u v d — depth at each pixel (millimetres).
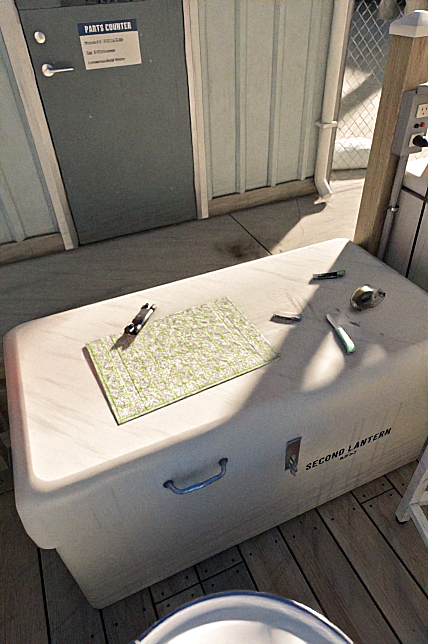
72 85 2286
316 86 2865
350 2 2634
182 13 2297
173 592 1270
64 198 2604
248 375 1061
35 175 2491
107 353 1135
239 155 2908
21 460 908
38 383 1070
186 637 602
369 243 1552
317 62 2773
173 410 986
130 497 913
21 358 1143
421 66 1212
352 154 3624
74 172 2544
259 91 2731
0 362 1828
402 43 1190
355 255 1472
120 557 1090
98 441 929
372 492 1484
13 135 2331
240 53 2529
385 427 1276
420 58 1196
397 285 1328
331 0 2586
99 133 2475
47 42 2138
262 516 1293
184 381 1051
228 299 1295
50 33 2122
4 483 1506
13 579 1313
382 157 1376
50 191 2544
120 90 2391
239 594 628
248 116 2797
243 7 2395
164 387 1038
